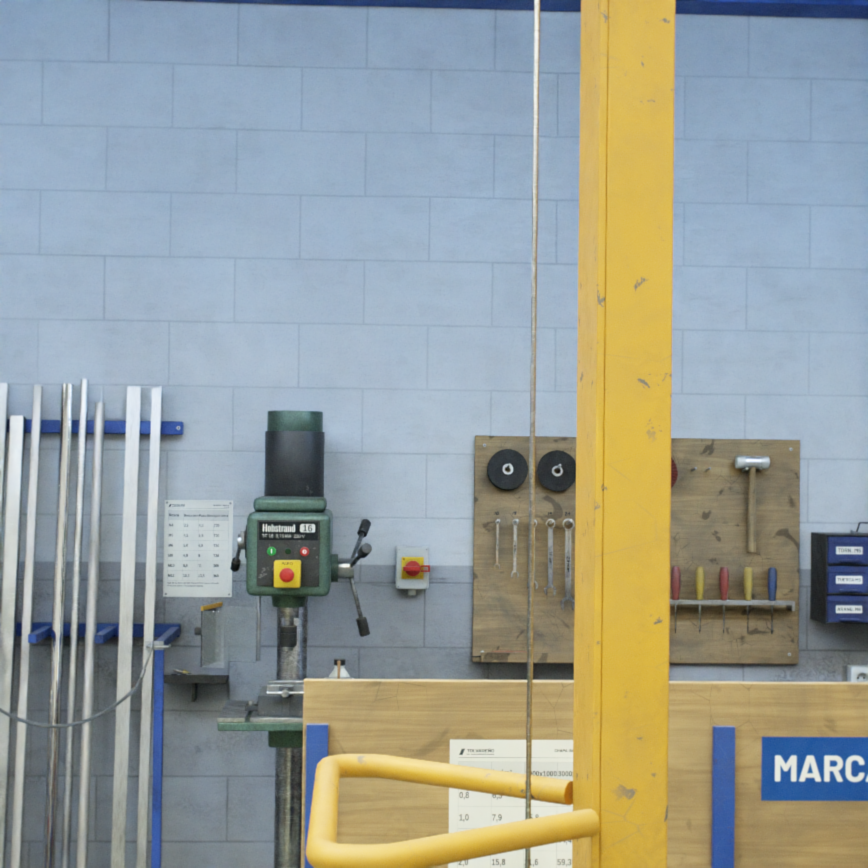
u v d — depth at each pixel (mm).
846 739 2363
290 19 5204
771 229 5262
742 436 5244
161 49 5184
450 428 5201
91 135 5168
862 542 5075
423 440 5197
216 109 5188
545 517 5188
